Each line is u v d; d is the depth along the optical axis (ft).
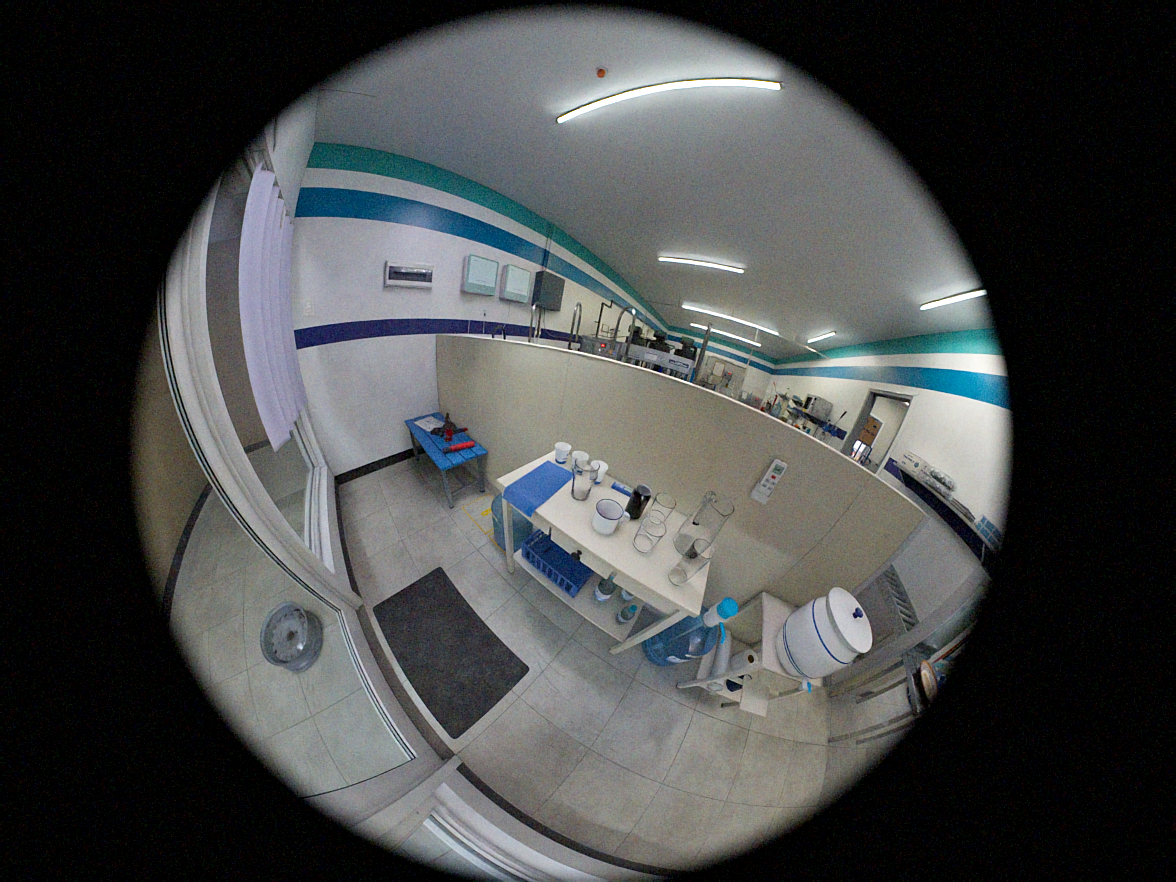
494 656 2.259
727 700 1.560
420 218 2.938
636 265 8.850
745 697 1.021
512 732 1.303
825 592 1.263
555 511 2.210
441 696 1.489
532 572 3.147
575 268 8.156
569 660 2.411
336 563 2.045
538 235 5.856
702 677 1.767
